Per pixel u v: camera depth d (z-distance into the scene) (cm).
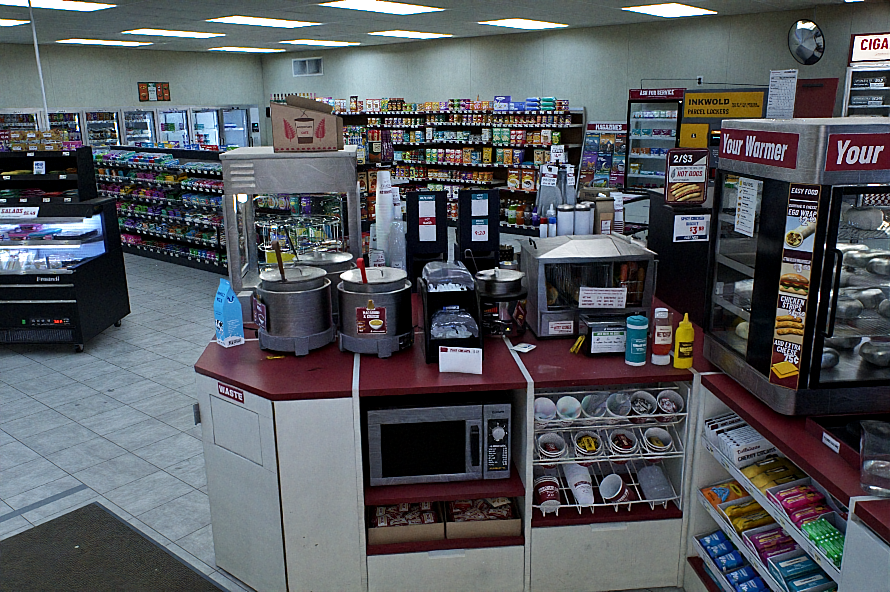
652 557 275.7
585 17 832.4
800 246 204.9
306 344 279.8
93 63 1127.3
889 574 164.2
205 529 323.6
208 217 804.5
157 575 291.1
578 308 296.7
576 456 271.3
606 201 370.5
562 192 388.0
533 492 287.2
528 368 265.6
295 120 321.3
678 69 874.7
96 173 947.1
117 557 303.2
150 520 331.3
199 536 318.4
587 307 294.8
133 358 545.1
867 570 171.7
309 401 247.7
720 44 838.8
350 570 265.6
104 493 355.1
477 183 1090.3
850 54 719.4
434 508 281.4
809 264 203.8
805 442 205.4
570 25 914.5
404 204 977.1
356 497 258.4
